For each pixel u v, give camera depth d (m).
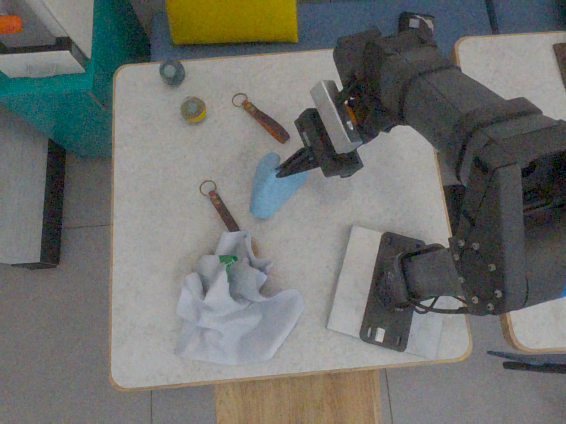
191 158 0.715
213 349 0.617
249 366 0.630
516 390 1.309
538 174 0.269
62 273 1.406
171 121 0.733
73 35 0.829
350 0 1.131
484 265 0.265
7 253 1.162
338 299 0.641
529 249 0.251
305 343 0.638
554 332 0.641
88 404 1.303
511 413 1.292
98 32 0.955
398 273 0.483
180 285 0.661
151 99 0.743
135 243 0.678
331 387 0.892
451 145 0.289
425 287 0.427
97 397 1.308
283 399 0.886
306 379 0.896
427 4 1.121
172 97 0.744
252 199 0.645
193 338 0.630
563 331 0.641
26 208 1.266
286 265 0.668
